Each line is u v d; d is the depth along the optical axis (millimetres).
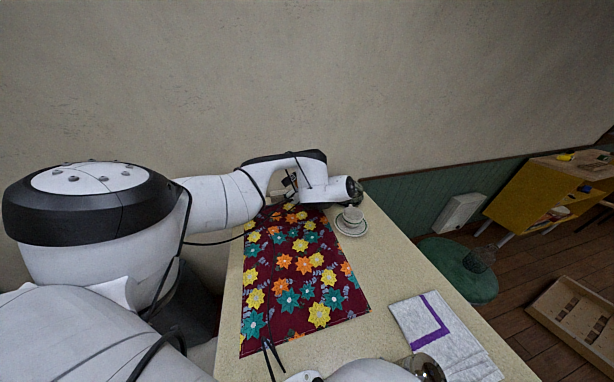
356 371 121
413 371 281
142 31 456
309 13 526
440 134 968
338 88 675
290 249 614
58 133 527
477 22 675
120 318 123
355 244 638
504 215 1534
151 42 472
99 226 134
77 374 87
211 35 495
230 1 468
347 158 887
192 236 905
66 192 127
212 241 965
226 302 472
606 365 979
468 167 1227
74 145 555
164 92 540
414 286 514
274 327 426
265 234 669
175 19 460
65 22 415
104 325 112
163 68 508
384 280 528
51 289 125
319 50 587
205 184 280
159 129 592
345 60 626
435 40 671
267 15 503
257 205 332
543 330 1159
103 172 147
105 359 96
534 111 1074
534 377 362
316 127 744
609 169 1190
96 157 589
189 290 912
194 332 960
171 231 196
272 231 683
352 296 488
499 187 1539
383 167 996
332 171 909
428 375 272
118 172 154
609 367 971
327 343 403
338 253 604
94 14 420
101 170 148
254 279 524
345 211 708
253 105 629
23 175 563
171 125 595
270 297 483
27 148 528
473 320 445
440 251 892
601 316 1232
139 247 162
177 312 808
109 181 144
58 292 124
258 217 748
